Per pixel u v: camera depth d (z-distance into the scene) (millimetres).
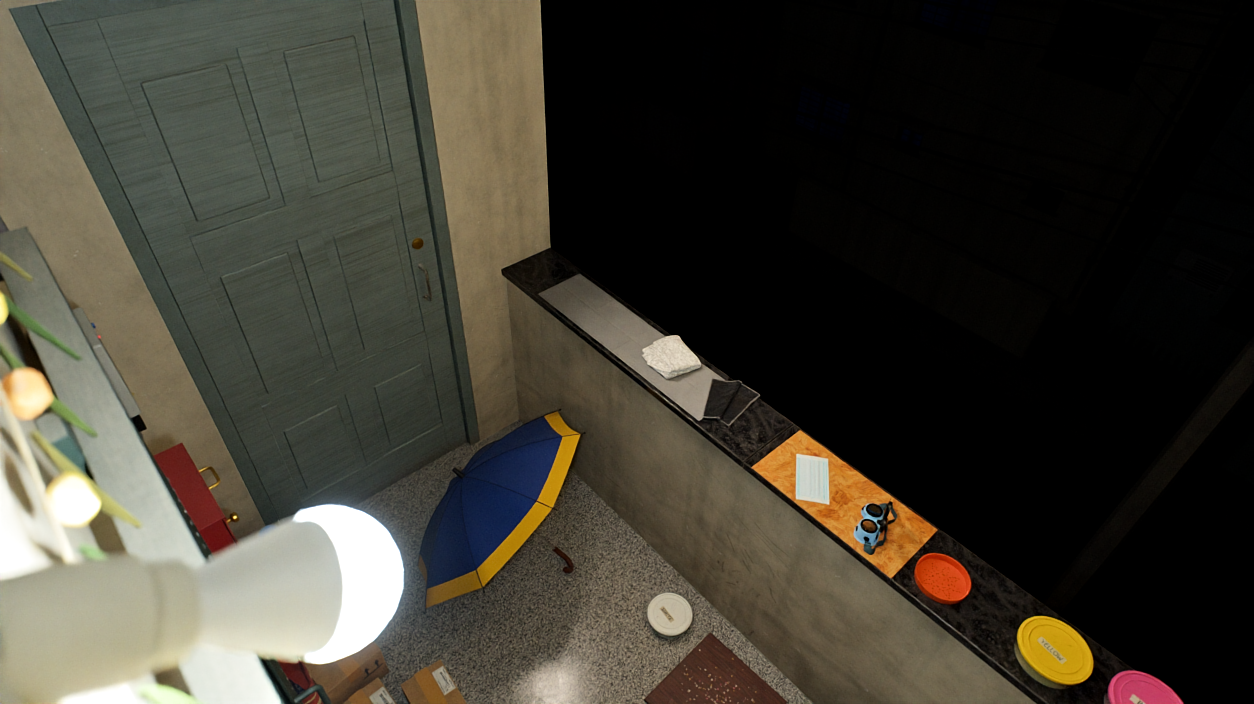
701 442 2443
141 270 2050
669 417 2527
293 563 297
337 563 306
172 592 265
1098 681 1800
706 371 2569
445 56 2327
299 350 2571
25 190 1772
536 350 3100
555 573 2971
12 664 223
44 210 1819
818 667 2496
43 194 1800
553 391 3148
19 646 225
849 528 2103
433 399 3165
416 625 2788
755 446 2322
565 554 2990
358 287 2600
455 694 2511
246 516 2756
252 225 2223
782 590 2459
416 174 2515
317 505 3017
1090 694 1776
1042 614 1928
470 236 2779
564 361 2947
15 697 223
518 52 2500
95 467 666
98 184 1871
